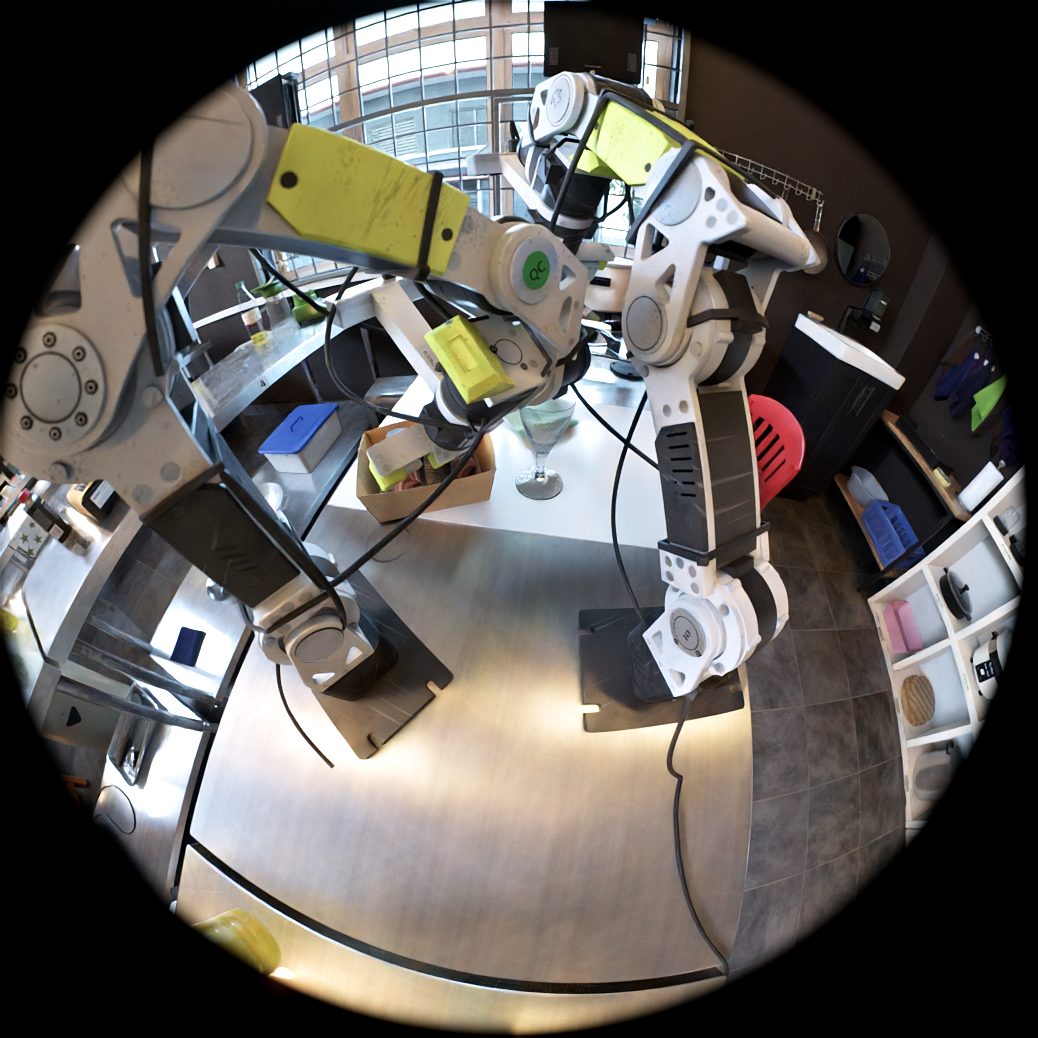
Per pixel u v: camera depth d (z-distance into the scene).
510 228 0.113
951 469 0.599
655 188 0.094
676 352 0.144
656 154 0.087
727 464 0.162
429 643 0.310
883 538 1.039
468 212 0.099
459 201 0.090
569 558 0.374
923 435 0.777
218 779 0.187
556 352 0.196
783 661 0.938
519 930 0.130
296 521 1.174
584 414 0.563
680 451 0.167
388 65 0.423
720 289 0.116
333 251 0.089
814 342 0.921
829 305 0.886
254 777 0.200
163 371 0.054
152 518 0.075
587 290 0.920
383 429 0.445
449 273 0.115
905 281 0.561
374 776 0.222
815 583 1.142
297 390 1.947
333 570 0.205
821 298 0.882
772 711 0.824
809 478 1.303
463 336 0.143
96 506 0.384
